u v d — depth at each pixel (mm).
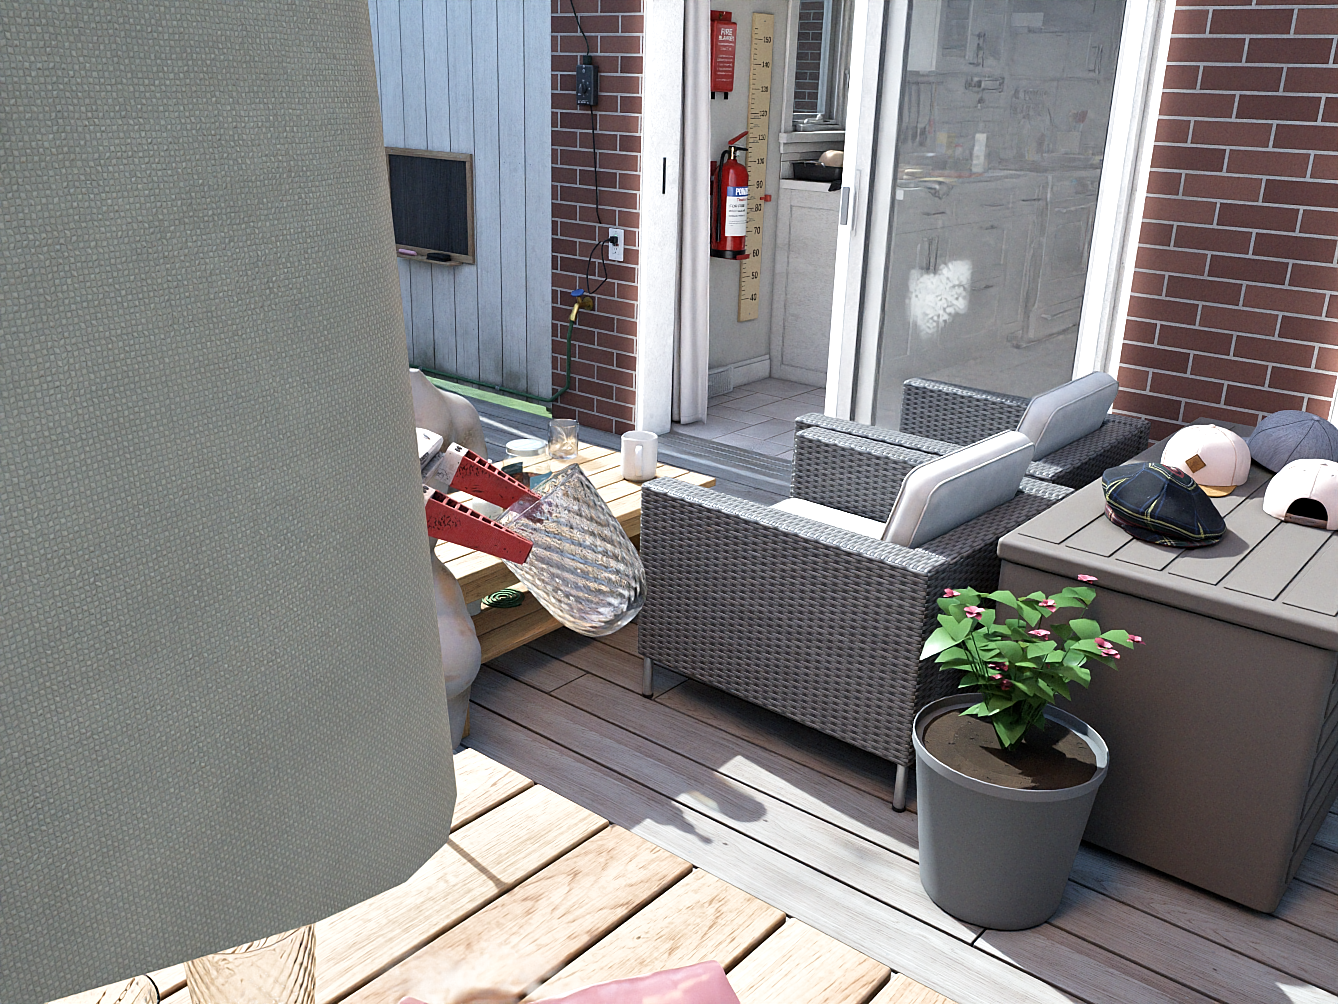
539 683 2798
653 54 4224
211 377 232
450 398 2109
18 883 209
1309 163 3002
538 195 4706
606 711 2683
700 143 4576
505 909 916
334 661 273
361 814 287
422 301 5306
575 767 2463
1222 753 2030
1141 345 3370
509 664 2883
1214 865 2086
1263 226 3102
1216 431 2516
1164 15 3141
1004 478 2470
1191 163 3175
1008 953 1971
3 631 201
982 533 2350
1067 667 1870
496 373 5109
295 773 264
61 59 198
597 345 4697
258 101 235
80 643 213
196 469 231
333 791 276
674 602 2597
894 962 1943
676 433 4784
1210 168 3149
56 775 213
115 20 205
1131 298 3357
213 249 228
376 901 921
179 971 844
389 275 286
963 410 3442
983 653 1934
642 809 2329
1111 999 1878
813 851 2217
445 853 980
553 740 2565
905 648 2228
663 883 951
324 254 257
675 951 878
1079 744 2055
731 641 2514
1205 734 2041
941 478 2262
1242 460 2491
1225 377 3249
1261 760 1991
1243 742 2003
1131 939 2012
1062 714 2129
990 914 2007
